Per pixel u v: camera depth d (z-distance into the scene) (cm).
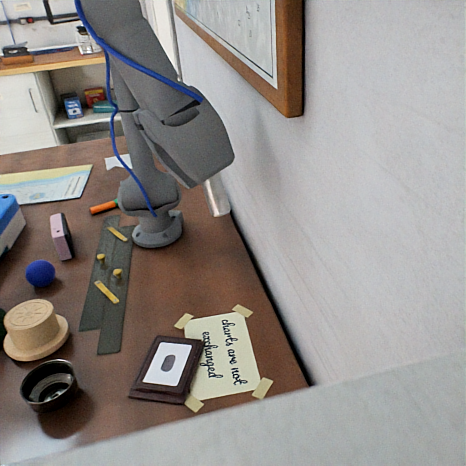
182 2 105.9
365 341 42.4
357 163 36.8
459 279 26.5
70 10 300.4
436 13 24.0
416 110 27.4
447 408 11.2
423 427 10.8
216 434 11.1
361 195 37.2
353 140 36.7
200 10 83.5
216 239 94.2
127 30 53.7
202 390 62.4
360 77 33.5
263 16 46.5
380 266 36.3
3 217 95.4
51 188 120.6
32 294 83.5
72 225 103.9
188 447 10.8
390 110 30.3
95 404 61.9
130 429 58.2
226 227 97.9
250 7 50.6
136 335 72.5
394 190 31.8
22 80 274.6
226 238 94.3
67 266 90.2
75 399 62.9
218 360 66.7
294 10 40.7
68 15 300.4
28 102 281.9
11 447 57.4
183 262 88.3
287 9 40.5
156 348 68.4
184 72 151.9
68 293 82.9
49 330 69.5
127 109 81.8
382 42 29.7
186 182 61.7
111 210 108.5
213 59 92.7
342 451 10.5
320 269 51.3
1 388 65.5
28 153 145.2
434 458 10.2
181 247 92.7
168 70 56.1
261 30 48.2
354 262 41.3
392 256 34.0
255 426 11.2
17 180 126.7
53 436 58.3
